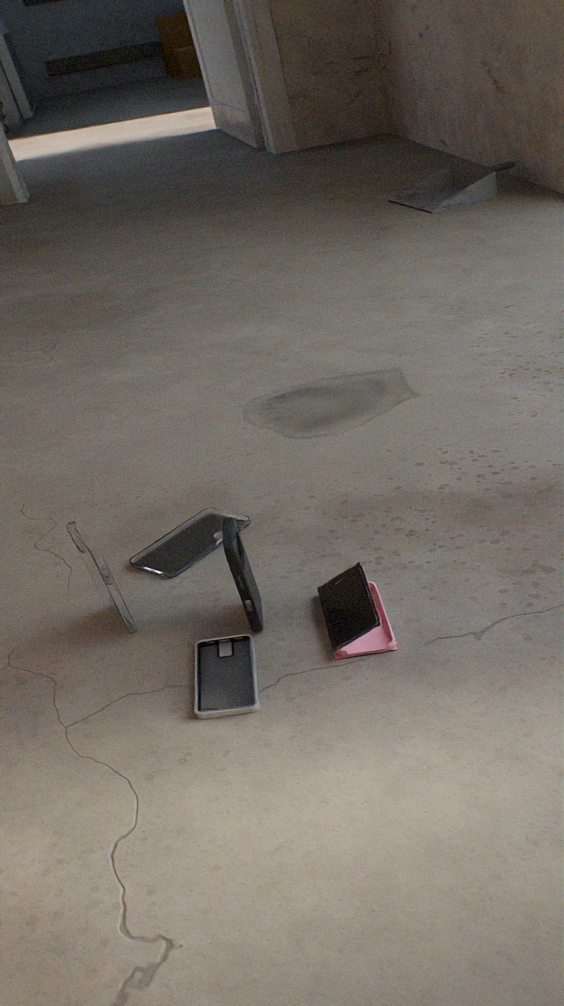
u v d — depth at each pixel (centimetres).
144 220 307.9
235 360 180.1
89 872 78.7
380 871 74.2
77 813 84.7
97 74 845.4
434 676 93.1
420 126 344.5
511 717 86.6
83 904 76.0
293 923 71.4
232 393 165.8
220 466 141.4
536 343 163.7
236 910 73.2
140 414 164.1
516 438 134.1
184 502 133.2
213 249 259.1
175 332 200.8
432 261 216.3
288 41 355.4
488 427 138.6
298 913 72.1
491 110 279.2
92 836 82.1
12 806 86.8
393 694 91.8
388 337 177.8
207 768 87.0
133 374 182.3
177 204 322.5
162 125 527.0
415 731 87.0
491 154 289.9
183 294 225.1
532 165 264.5
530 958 66.0
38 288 252.2
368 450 138.2
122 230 299.7
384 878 73.6
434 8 295.5
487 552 110.4
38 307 235.6
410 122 353.8
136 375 181.5
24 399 179.8
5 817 85.7
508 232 227.3
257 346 185.0
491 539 112.7
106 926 73.8
